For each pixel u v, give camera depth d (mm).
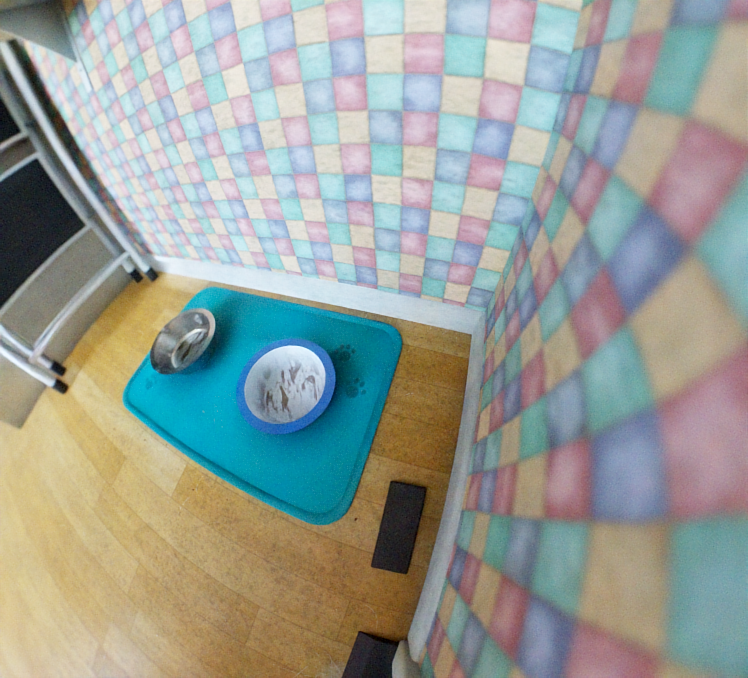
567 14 76
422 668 103
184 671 101
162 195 327
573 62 98
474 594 105
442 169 212
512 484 125
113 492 224
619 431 60
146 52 134
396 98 169
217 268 448
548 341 133
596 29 63
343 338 384
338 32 129
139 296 481
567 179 126
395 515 223
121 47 121
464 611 104
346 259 347
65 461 234
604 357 79
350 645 150
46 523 162
